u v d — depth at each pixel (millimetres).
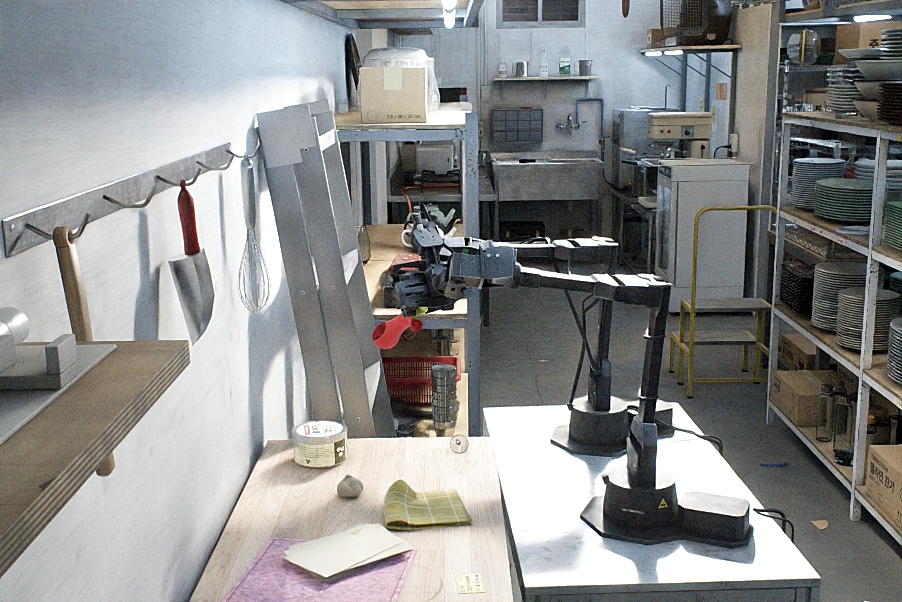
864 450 3770
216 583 1600
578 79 8845
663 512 1854
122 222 1300
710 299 5357
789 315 4494
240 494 1988
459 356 4000
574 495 2022
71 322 1010
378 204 5799
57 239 991
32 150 1027
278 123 2189
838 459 3991
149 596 1397
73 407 604
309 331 2271
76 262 1009
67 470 515
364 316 2646
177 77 1572
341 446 2061
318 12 3053
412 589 1572
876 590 3333
